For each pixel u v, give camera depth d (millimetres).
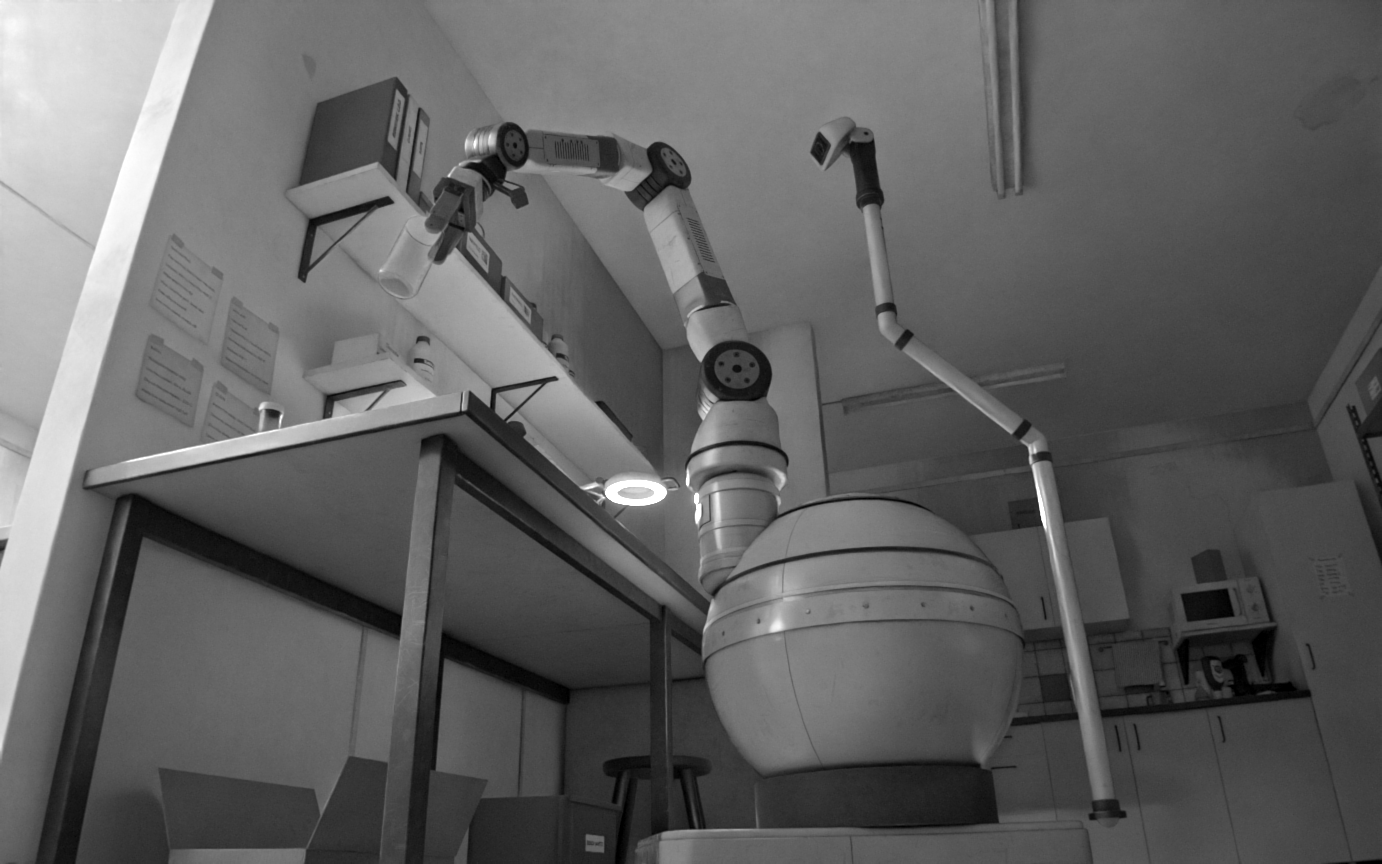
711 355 1703
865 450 5995
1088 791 4516
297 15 2259
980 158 3587
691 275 1794
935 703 1314
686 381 4711
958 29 3028
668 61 3142
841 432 5753
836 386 5225
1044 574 5266
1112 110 3354
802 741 1355
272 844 1575
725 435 1622
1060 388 5285
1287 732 4319
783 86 3250
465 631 2365
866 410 5307
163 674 1600
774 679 1366
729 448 1601
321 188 2096
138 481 1484
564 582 2004
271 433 1391
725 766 2775
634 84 3231
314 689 1966
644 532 4133
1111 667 5239
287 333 2062
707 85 3242
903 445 5938
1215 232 4003
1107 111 3359
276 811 1631
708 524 1590
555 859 1646
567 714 3010
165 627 1621
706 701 2875
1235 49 3086
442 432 1346
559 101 3295
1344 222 3932
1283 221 3931
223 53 1982
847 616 1333
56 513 1461
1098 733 1315
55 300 4298
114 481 1474
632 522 4006
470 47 3067
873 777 1309
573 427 3213
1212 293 4431
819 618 1345
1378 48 3060
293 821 1654
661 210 1853
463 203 1502
